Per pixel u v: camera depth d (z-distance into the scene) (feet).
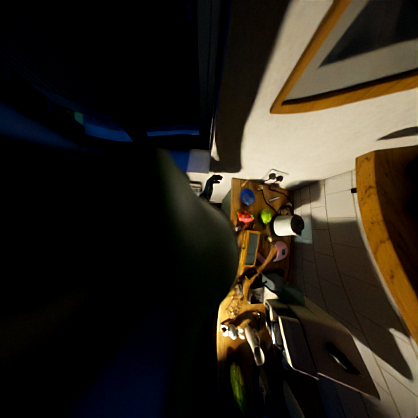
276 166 1.851
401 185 1.183
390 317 1.514
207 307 0.233
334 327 1.499
